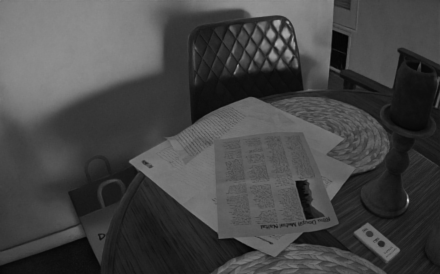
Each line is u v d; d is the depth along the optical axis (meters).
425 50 2.100
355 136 0.789
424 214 0.565
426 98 0.449
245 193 0.655
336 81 2.867
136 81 1.321
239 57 1.182
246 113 0.900
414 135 0.469
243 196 0.648
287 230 0.571
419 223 0.549
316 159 0.720
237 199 0.642
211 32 1.104
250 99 0.983
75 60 1.151
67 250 1.447
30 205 1.305
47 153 1.252
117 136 1.389
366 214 0.586
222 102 1.215
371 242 0.518
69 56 1.131
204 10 1.320
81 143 1.316
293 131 0.817
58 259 1.397
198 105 1.153
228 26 1.125
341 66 2.949
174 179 0.699
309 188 0.654
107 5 1.115
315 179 0.668
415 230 0.536
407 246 0.509
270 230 0.574
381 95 0.988
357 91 1.010
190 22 1.316
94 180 1.426
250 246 0.543
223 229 0.580
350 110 0.895
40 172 1.269
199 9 1.307
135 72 1.300
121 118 1.361
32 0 0.960
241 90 1.236
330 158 0.721
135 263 0.524
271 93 1.281
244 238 0.562
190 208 0.628
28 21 0.988
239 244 0.554
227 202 0.636
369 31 2.523
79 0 1.052
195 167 0.730
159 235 0.576
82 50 1.147
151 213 0.621
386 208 0.568
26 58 1.044
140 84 1.336
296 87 1.282
